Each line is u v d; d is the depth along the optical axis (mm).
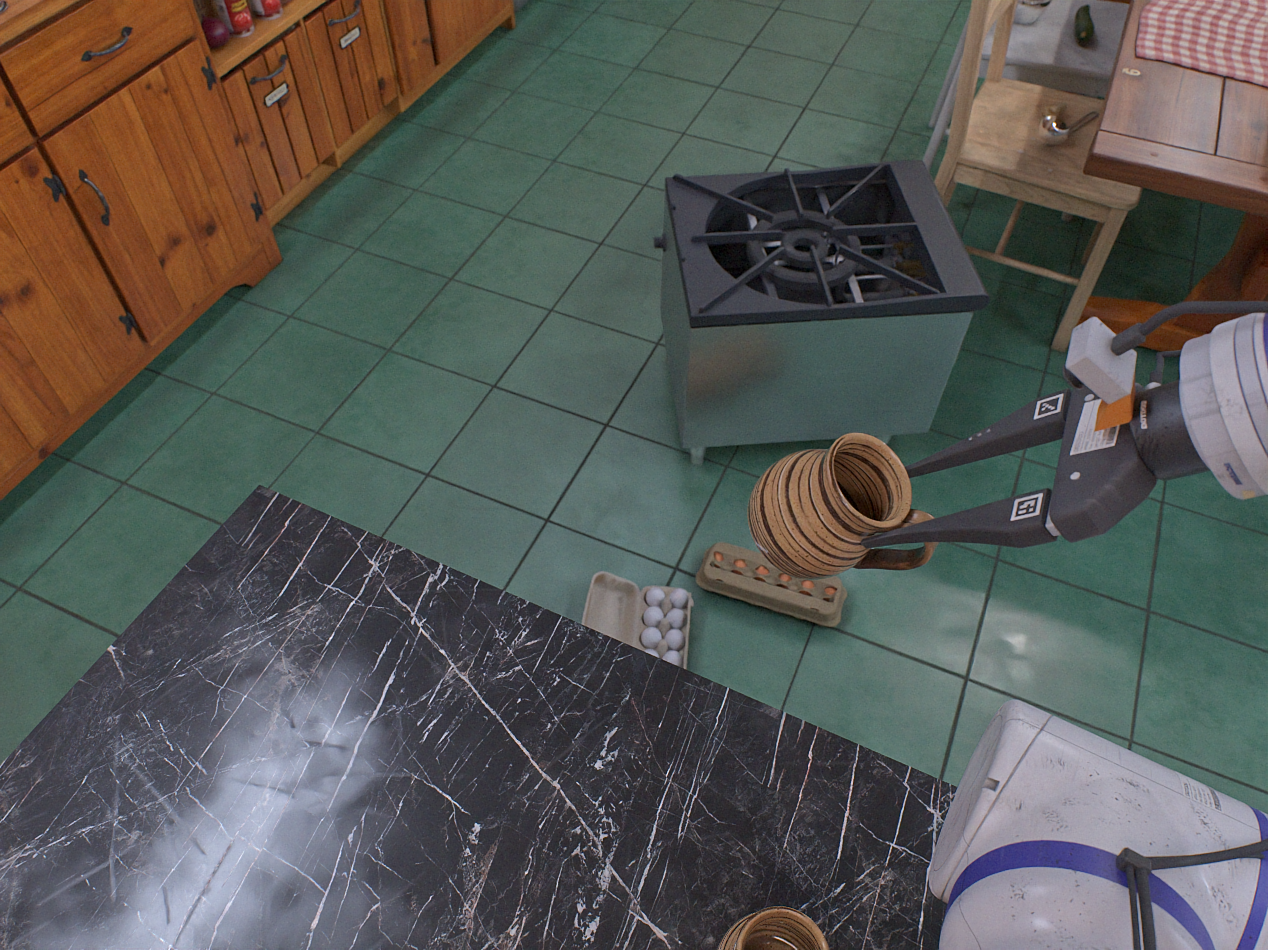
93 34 1944
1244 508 2182
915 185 2083
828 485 676
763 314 1851
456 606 1064
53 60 1884
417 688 1002
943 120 2747
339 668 1016
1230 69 1918
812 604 1943
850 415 2105
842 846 901
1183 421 530
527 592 2042
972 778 726
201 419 2351
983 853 624
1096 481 553
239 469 2252
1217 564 2087
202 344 2516
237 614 1058
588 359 2482
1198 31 2016
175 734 970
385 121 3158
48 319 2064
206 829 911
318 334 2540
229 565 1098
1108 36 2623
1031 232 2815
